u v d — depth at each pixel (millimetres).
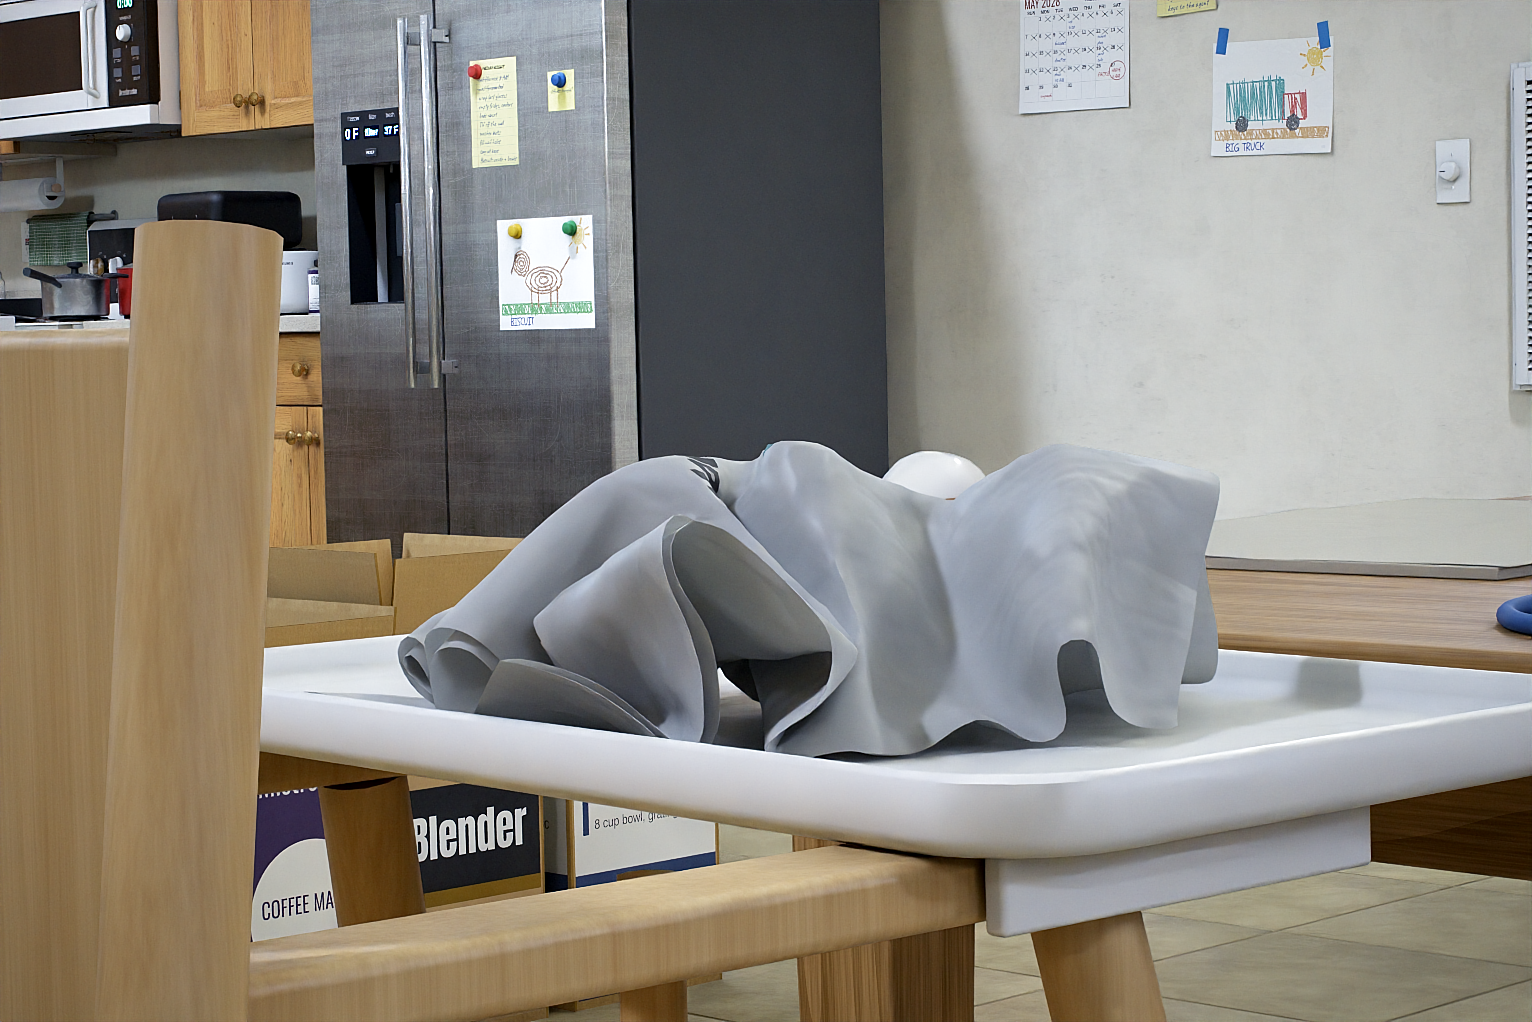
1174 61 6331
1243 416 6264
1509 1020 3989
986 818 818
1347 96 6052
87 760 742
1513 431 5843
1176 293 6361
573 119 6240
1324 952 4436
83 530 737
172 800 681
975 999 4183
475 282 6474
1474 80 5858
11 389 759
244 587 692
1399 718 1025
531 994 747
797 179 6548
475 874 4041
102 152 8865
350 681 1204
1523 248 5758
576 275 6259
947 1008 1509
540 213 6324
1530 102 5736
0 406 764
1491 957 4376
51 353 744
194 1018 678
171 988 677
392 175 6797
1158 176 6375
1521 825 1252
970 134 6713
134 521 691
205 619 686
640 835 4237
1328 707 1058
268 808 3738
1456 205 5900
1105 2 6441
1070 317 6553
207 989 680
